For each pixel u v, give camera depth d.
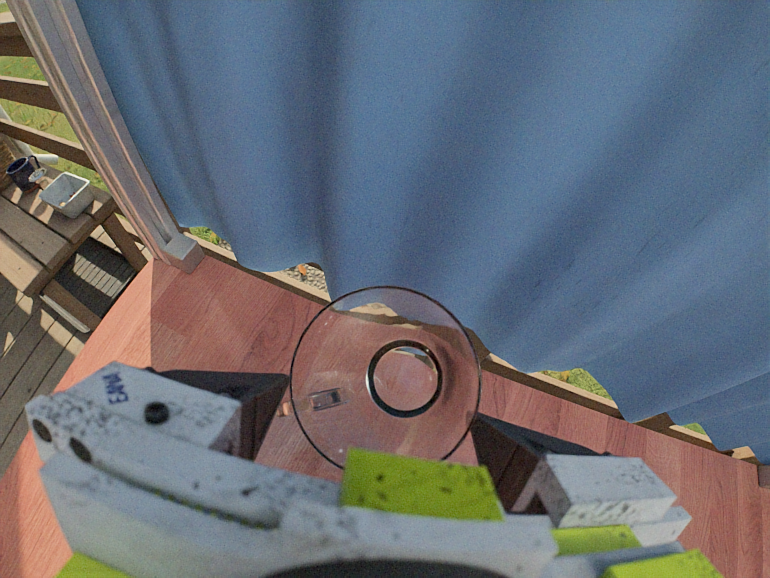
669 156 0.118
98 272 1.073
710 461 0.266
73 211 0.661
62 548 0.156
